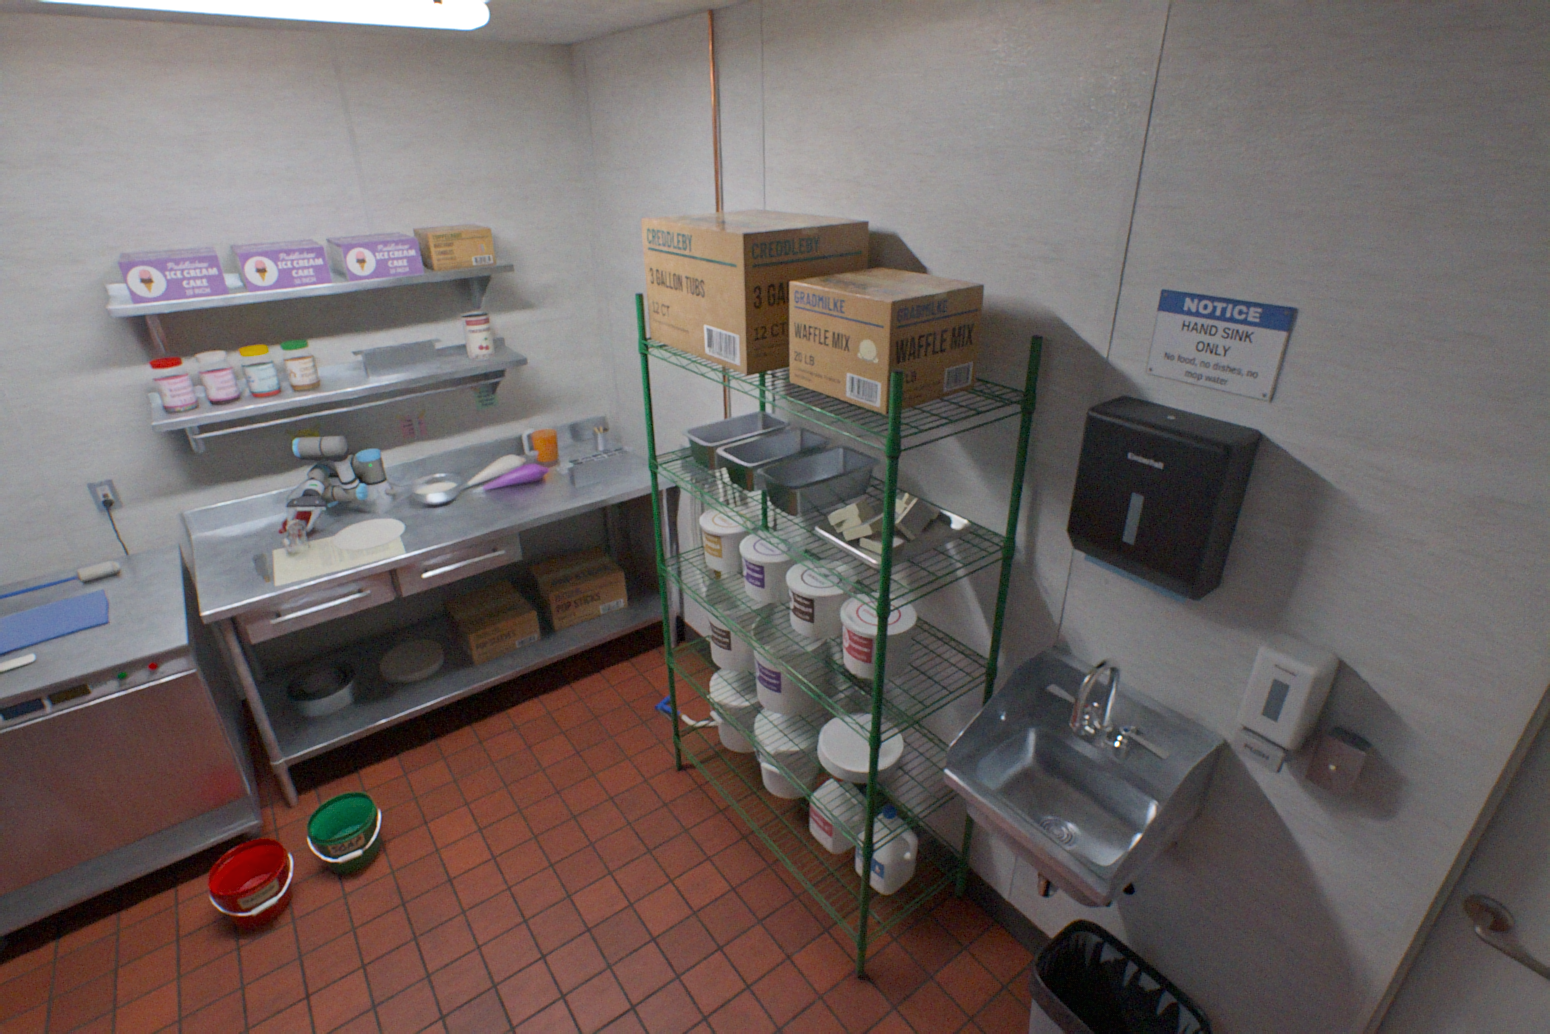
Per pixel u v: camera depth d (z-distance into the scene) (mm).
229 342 2835
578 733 3230
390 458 3316
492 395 3485
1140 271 1521
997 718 1902
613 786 2962
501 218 3248
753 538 2445
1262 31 1255
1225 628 1575
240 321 2832
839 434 2429
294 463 3100
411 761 3096
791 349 1830
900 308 1562
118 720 2290
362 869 2637
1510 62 1045
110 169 2494
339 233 2921
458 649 3407
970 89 1718
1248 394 1416
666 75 2663
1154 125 1426
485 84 3039
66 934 2448
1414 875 1412
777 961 2317
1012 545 1916
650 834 2754
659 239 2100
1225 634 1578
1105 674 1839
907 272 1854
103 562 2775
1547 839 1300
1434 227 1149
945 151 1818
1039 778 1961
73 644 2320
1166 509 1474
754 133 2366
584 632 3511
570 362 3654
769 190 2383
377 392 3194
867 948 2349
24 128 2356
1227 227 1373
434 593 3645
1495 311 1120
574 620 3554
